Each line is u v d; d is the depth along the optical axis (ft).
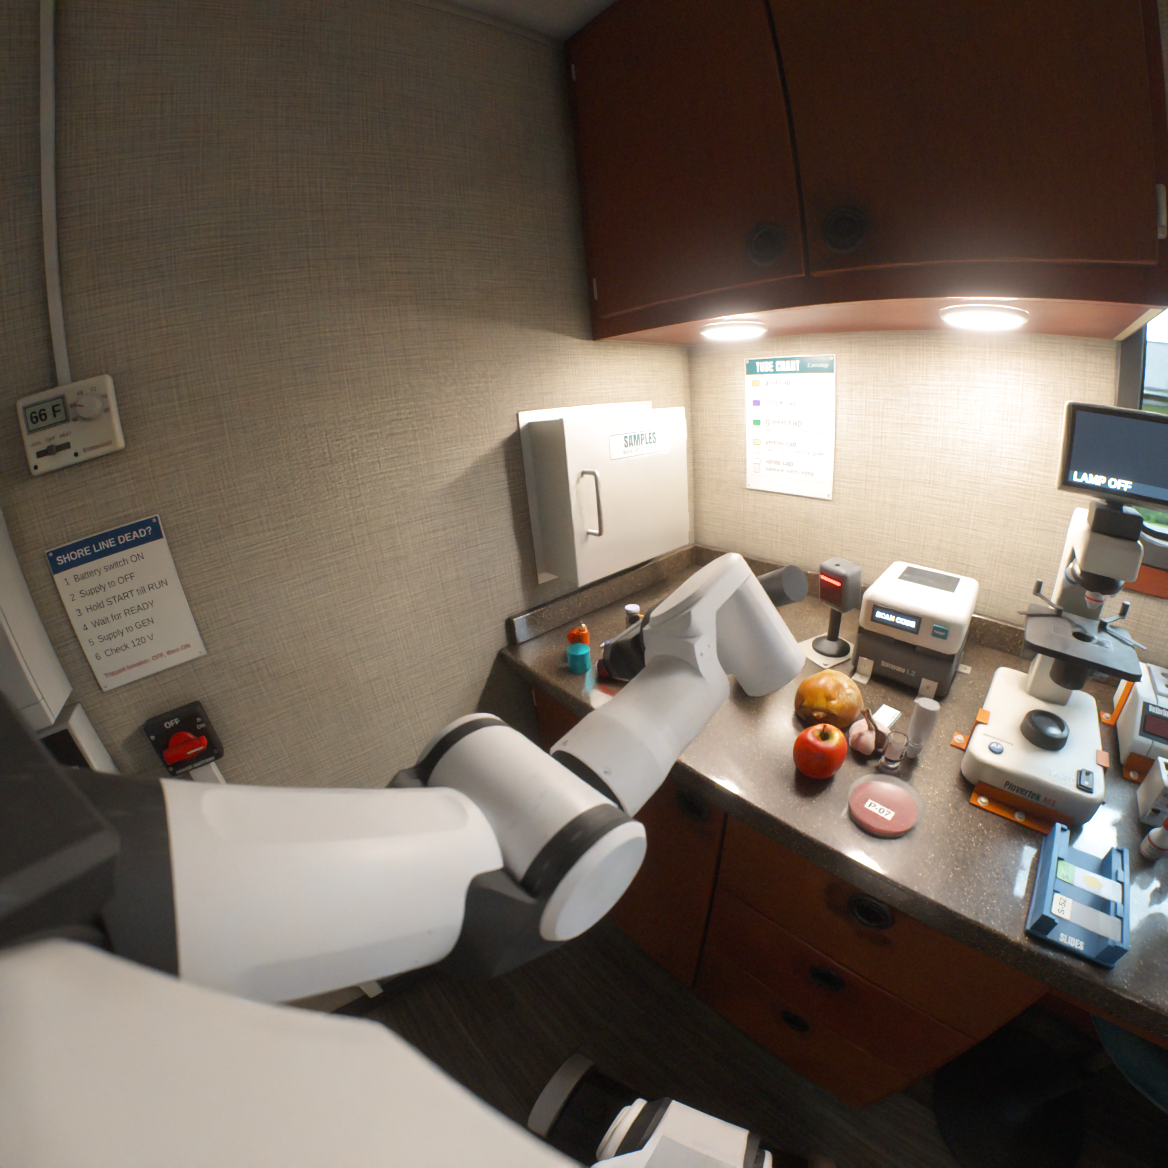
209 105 1.122
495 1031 2.786
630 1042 2.658
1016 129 0.796
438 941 0.531
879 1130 1.618
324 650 2.242
